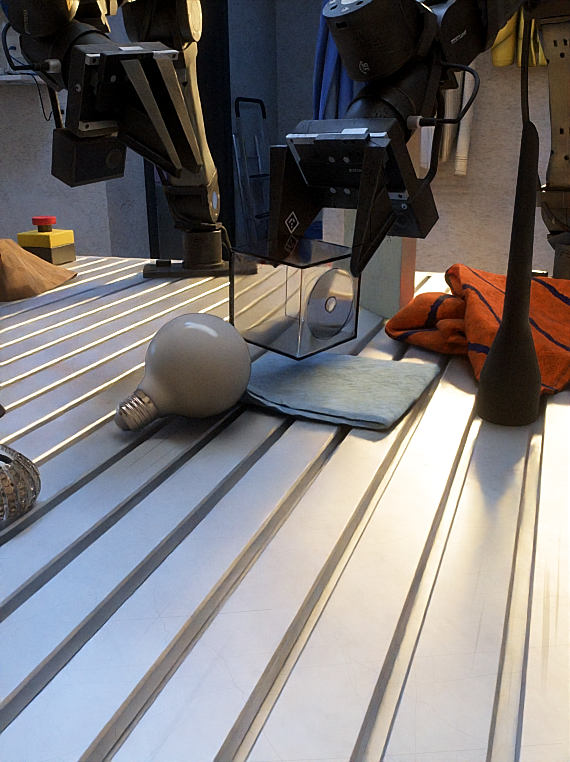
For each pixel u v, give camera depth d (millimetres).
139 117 632
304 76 4665
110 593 347
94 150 689
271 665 300
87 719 271
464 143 2222
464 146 2225
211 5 3896
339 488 447
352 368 647
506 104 2260
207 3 3900
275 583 353
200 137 1035
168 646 310
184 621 326
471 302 690
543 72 2198
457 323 698
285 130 4813
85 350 761
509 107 2259
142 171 3329
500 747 271
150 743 260
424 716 270
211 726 267
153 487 467
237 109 4075
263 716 287
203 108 4086
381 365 654
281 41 4647
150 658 303
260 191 4655
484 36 695
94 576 360
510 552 376
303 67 4650
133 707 284
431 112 653
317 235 4643
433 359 701
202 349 517
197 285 1086
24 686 290
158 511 423
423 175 2409
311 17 4541
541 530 396
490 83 2257
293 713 273
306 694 282
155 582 355
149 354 534
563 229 923
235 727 268
